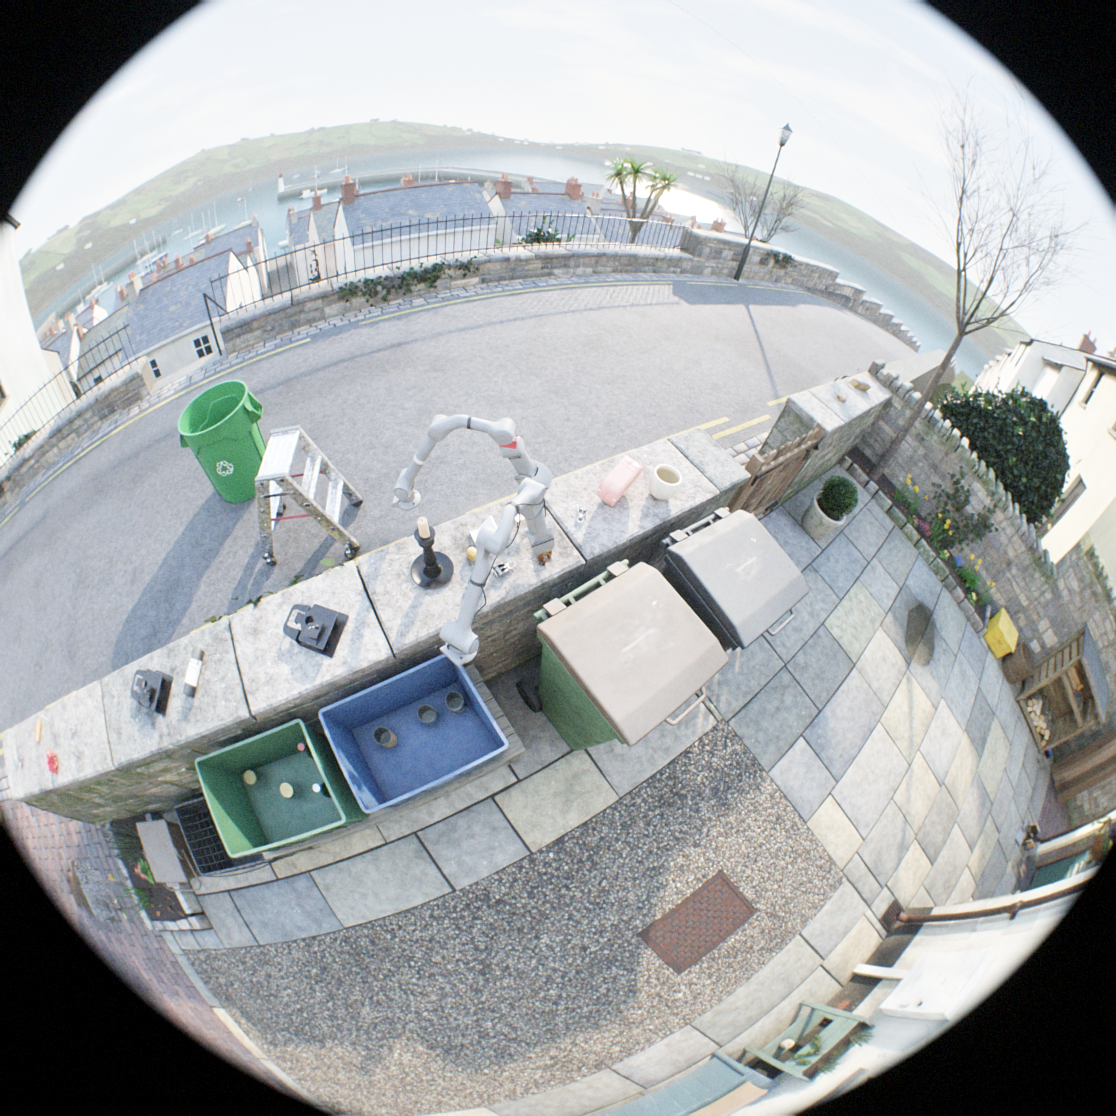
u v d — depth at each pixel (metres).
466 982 1.060
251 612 1.239
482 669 2.002
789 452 2.404
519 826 1.710
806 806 1.845
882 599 2.925
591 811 1.805
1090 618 1.503
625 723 1.175
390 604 1.381
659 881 1.569
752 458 2.149
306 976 0.808
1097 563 1.424
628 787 1.906
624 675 1.264
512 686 2.184
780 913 1.383
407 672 1.330
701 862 1.643
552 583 1.597
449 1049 0.673
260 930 0.915
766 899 1.463
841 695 2.344
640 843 1.711
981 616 2.874
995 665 2.581
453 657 1.280
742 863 1.631
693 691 1.284
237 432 2.208
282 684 1.118
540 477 1.528
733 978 1.103
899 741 2.111
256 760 1.155
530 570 1.557
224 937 0.755
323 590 1.360
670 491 1.778
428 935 1.225
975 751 1.982
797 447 2.461
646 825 1.779
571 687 1.396
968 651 2.670
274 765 1.243
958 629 2.826
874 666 2.506
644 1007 1.005
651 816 1.813
